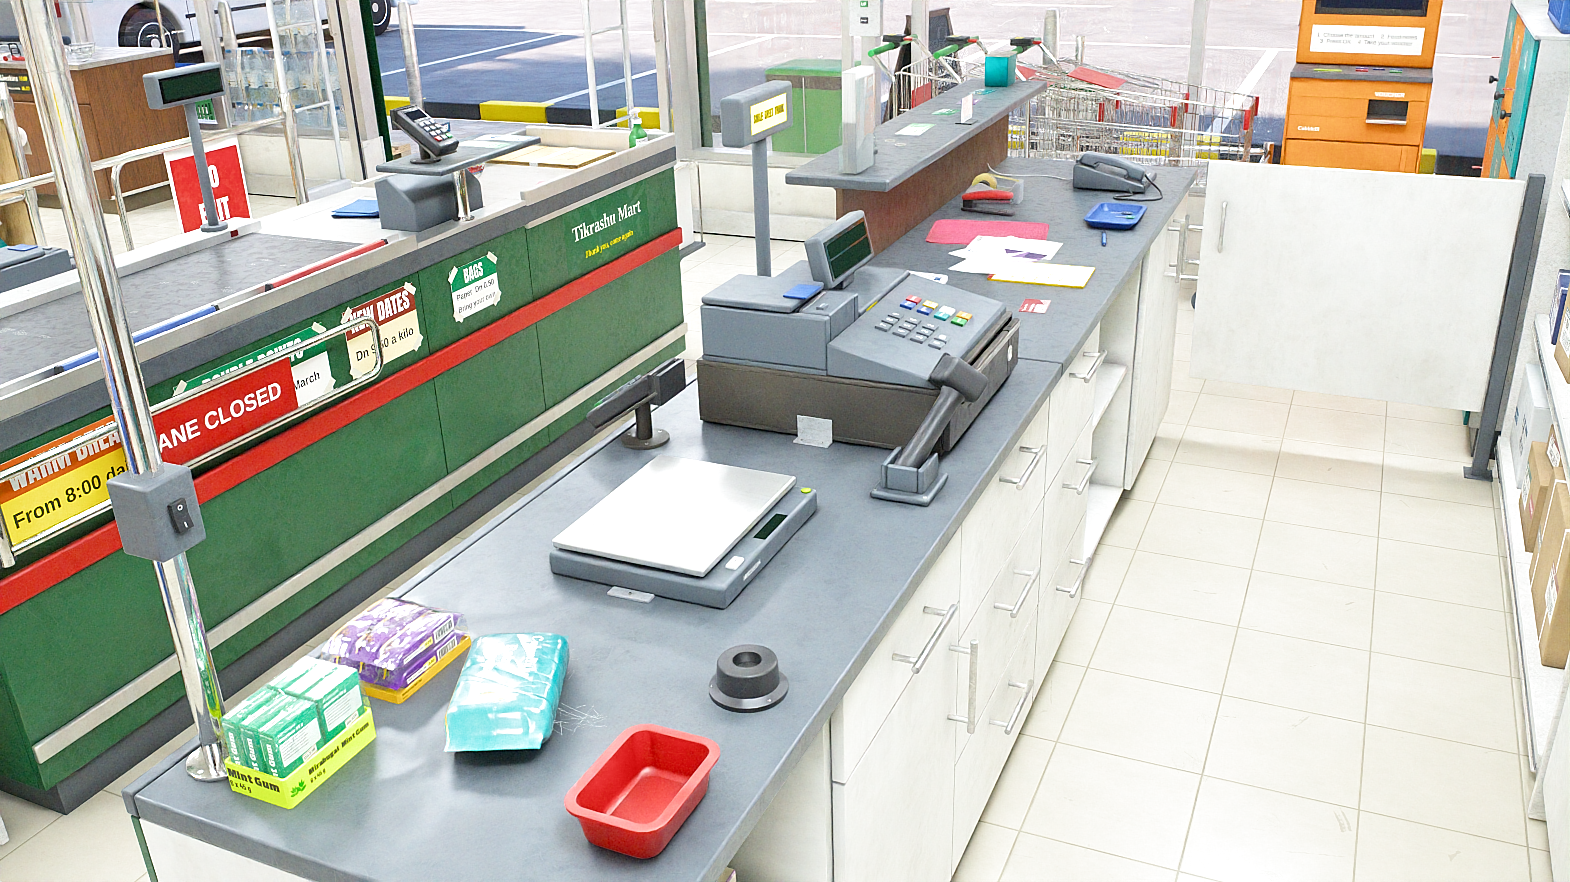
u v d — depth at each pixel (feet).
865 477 6.455
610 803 4.218
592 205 13.246
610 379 13.975
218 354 9.052
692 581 5.353
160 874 4.476
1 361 8.440
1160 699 9.425
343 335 10.224
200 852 4.307
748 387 6.931
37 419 7.830
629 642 5.144
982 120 10.945
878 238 10.022
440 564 5.768
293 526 10.014
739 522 5.692
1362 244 12.214
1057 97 16.639
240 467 9.359
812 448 6.792
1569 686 7.568
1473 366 12.223
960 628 6.706
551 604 5.427
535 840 4.103
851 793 5.404
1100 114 16.555
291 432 9.778
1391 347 12.465
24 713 8.063
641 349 14.566
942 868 7.114
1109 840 8.088
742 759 4.449
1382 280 12.264
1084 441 9.256
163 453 8.471
